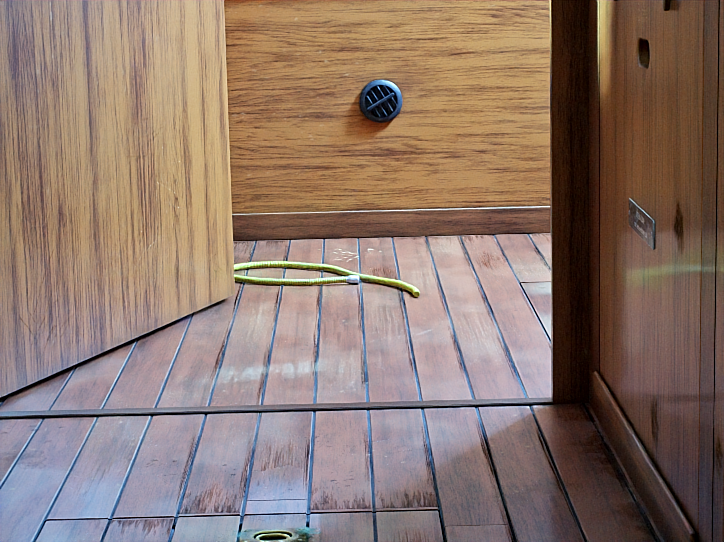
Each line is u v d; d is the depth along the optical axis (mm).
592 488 2062
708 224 1601
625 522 1939
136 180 2860
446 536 1910
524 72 3826
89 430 2369
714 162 1568
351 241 3837
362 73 3822
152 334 2951
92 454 2252
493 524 1943
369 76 3823
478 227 3878
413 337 2881
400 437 2296
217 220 3147
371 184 3866
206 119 3088
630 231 2045
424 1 3795
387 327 2961
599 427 2321
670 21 1761
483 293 3238
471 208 3872
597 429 2317
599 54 2257
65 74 2640
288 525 1958
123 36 2799
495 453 2214
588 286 2414
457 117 3842
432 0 3795
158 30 2908
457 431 2318
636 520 1944
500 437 2285
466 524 1945
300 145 3849
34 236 2579
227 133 3169
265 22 3799
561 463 2164
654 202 1880
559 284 2413
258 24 3800
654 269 1891
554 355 2431
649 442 1950
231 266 3209
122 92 2804
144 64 2868
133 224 2858
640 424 2009
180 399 2518
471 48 3815
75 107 2671
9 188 2511
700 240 1639
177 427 2370
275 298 3230
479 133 3849
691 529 1692
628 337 2080
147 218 2901
